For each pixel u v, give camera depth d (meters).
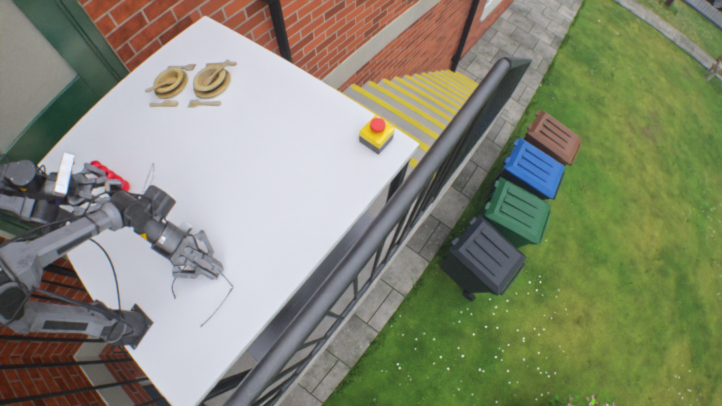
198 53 1.013
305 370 1.444
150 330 0.662
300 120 0.896
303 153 0.855
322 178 0.827
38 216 0.613
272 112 0.907
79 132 0.885
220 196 0.803
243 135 0.875
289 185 0.818
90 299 1.494
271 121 0.894
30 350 1.189
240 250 0.750
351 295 1.595
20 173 0.442
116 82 1.109
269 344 1.278
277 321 1.318
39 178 0.481
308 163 0.843
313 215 0.788
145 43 1.049
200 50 1.019
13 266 0.311
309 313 0.549
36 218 0.607
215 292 0.708
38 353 1.250
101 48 0.933
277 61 0.990
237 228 0.771
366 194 0.813
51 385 1.190
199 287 0.710
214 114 0.905
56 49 0.804
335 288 0.569
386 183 0.831
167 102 0.917
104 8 0.817
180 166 0.835
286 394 1.395
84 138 0.875
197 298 0.700
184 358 0.643
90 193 0.573
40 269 0.354
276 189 0.813
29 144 0.886
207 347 0.657
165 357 0.640
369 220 1.505
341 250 1.448
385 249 1.690
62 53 0.832
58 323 0.406
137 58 1.059
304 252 0.753
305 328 0.541
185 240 0.650
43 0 0.670
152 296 0.695
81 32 0.837
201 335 0.667
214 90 0.927
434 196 1.686
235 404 0.479
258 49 1.014
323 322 1.539
